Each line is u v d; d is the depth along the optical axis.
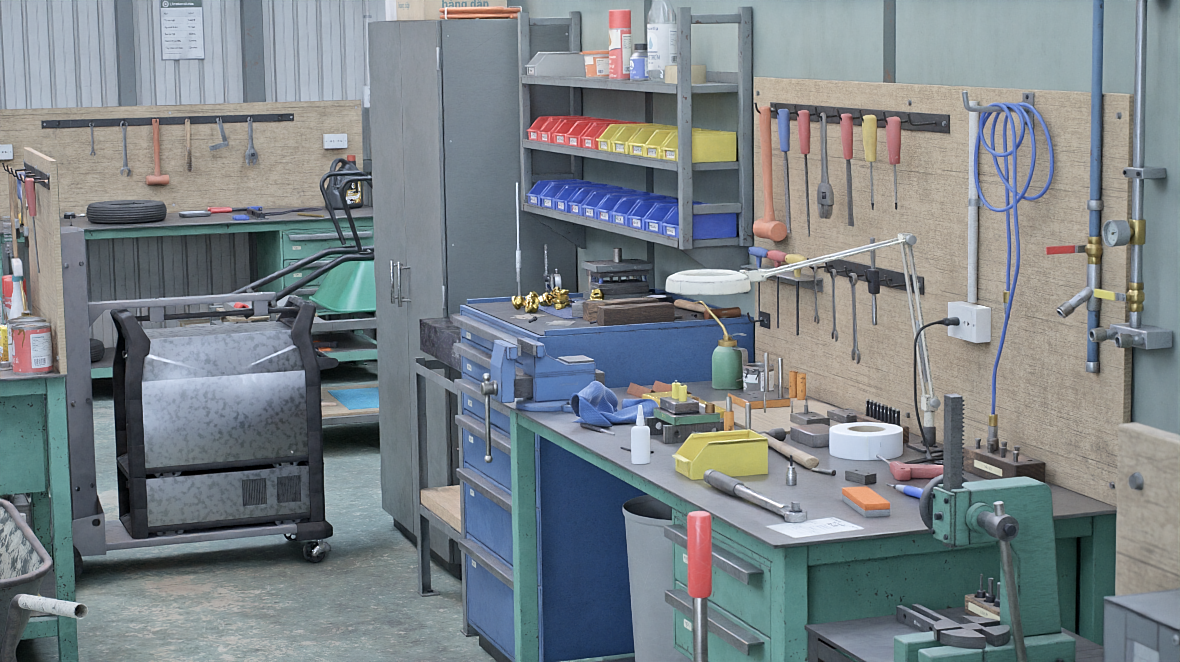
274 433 7.269
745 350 5.514
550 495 5.625
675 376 5.701
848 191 5.053
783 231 5.454
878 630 3.847
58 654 6.323
